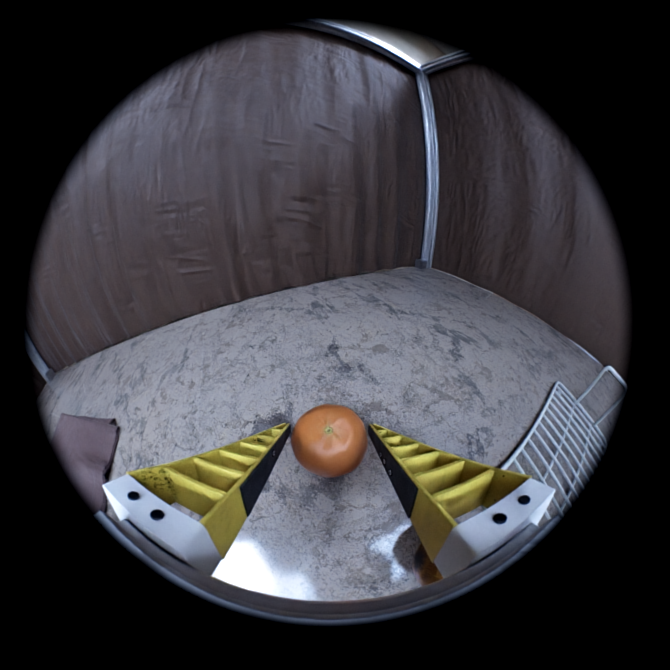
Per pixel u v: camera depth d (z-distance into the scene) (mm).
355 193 412
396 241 565
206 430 140
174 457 102
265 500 89
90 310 183
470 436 119
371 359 235
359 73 161
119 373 183
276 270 442
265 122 217
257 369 225
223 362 235
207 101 113
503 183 251
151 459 88
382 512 79
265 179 307
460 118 213
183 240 286
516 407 124
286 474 113
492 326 278
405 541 52
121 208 153
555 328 231
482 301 382
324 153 325
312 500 93
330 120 265
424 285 475
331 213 431
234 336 293
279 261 436
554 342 194
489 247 398
